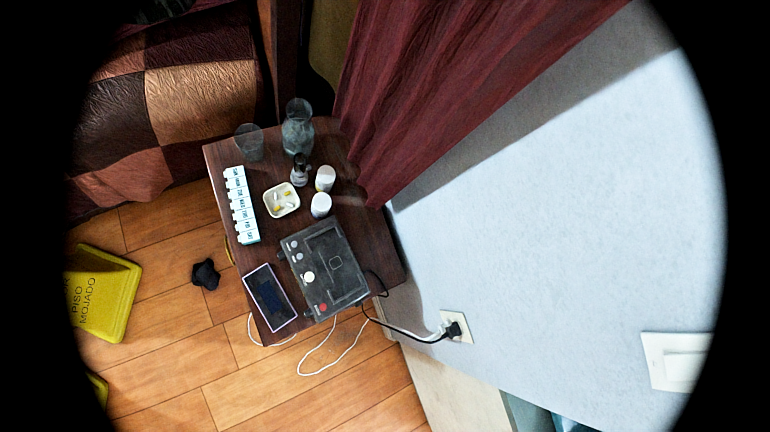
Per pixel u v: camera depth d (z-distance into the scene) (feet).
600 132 0.924
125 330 3.368
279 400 3.858
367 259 2.710
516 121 1.230
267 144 2.590
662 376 0.901
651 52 0.698
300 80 4.464
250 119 3.071
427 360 3.468
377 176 2.248
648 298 0.921
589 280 1.131
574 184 1.075
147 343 3.439
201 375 3.597
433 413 3.915
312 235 2.340
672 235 0.800
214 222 3.971
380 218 2.819
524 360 1.661
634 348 1.012
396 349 4.502
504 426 2.268
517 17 0.783
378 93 1.669
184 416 3.432
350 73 2.083
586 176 1.020
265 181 2.533
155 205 3.742
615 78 0.822
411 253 2.688
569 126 1.020
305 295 2.266
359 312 4.416
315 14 2.093
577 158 1.031
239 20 2.570
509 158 1.330
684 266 0.784
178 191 3.872
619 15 0.738
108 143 2.294
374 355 4.380
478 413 2.638
